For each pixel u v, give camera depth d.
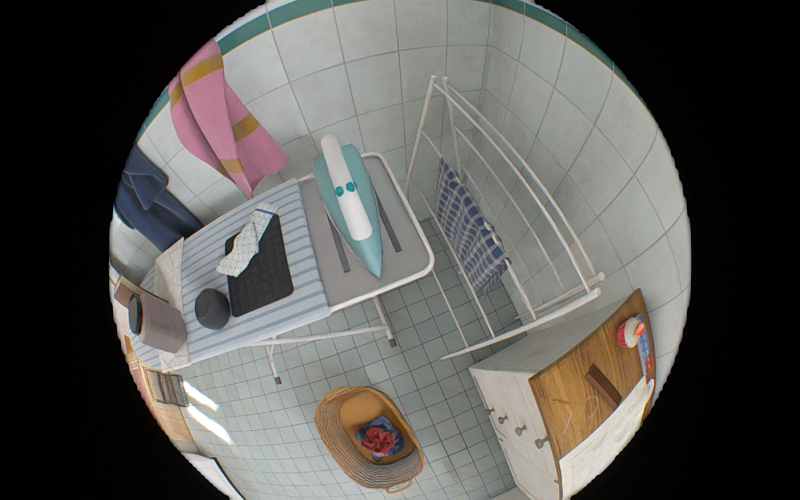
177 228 0.634
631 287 0.456
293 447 1.030
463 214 0.662
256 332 0.414
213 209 0.751
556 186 0.657
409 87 0.667
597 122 0.384
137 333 0.248
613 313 0.423
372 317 1.292
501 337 0.641
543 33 0.331
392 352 1.221
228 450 0.975
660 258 0.323
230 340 0.409
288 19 0.311
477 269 0.710
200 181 0.617
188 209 0.675
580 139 0.474
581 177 0.536
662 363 0.288
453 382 1.146
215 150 0.435
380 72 0.585
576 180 0.560
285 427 1.078
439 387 1.142
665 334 0.301
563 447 0.314
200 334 0.414
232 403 1.119
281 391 1.158
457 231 0.786
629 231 0.423
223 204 0.760
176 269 0.475
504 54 0.538
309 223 0.512
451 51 0.566
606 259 0.541
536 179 0.436
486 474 0.923
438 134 0.906
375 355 1.220
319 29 0.386
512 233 1.040
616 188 0.423
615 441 0.270
